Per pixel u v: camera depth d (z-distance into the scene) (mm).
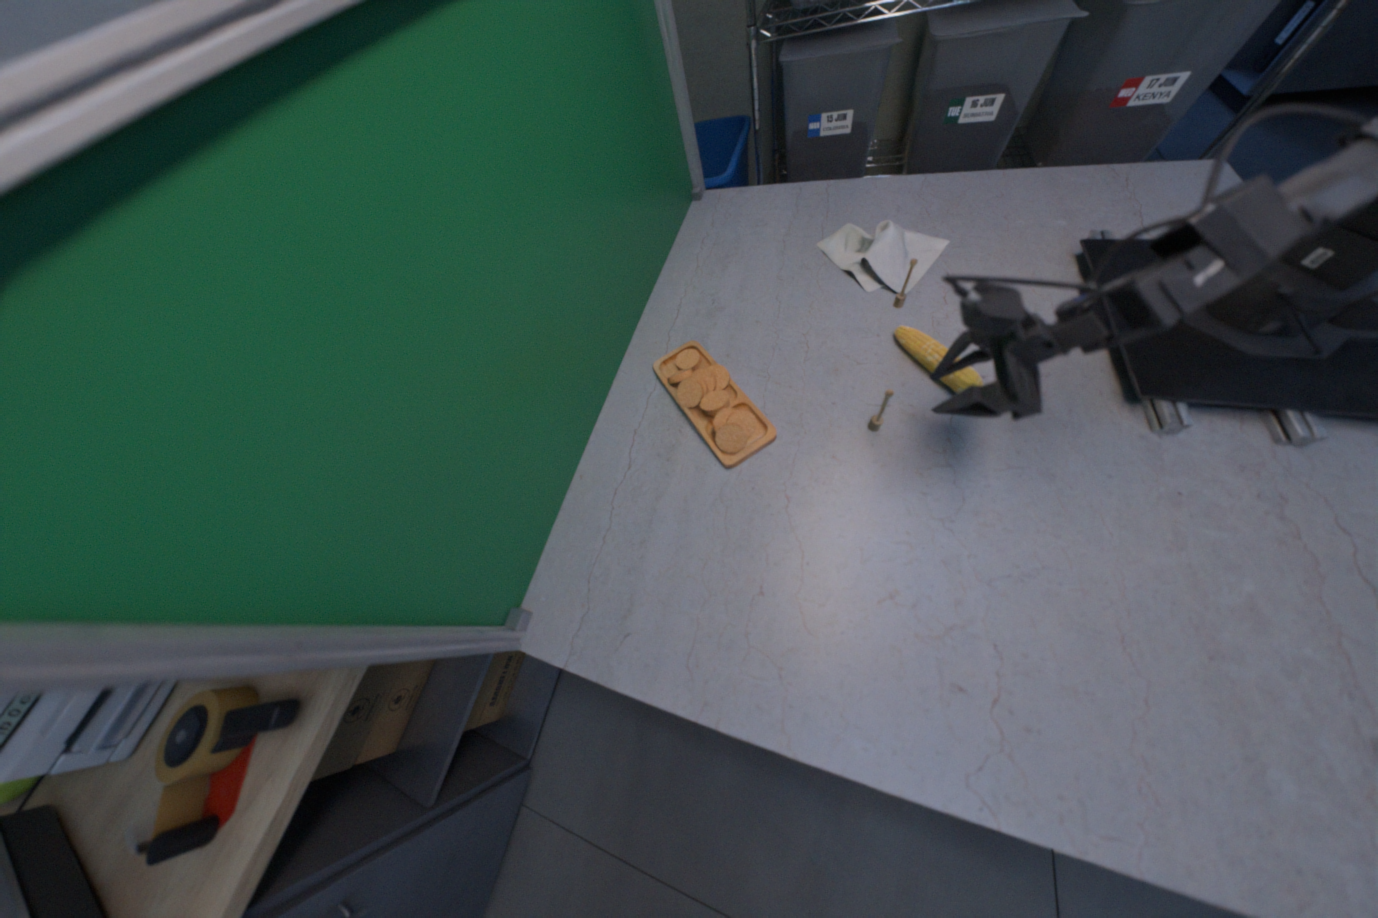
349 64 282
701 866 911
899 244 725
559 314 585
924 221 801
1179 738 343
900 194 866
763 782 970
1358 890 270
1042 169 798
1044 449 512
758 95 976
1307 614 360
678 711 466
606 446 700
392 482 369
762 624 494
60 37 535
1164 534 428
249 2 210
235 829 443
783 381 678
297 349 282
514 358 508
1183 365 486
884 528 516
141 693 531
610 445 699
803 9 1071
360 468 338
